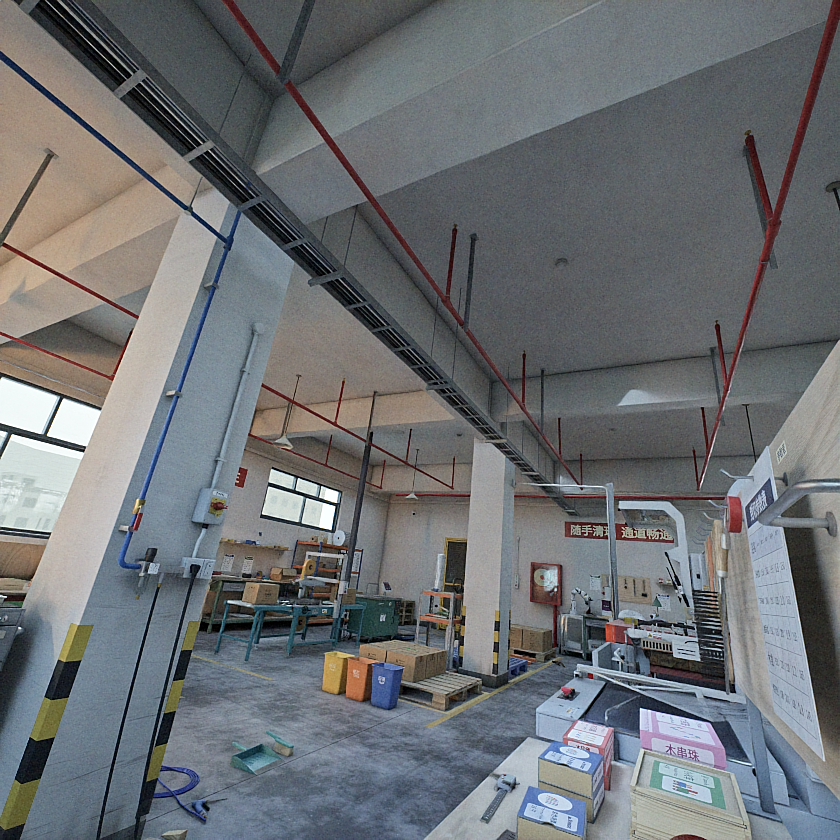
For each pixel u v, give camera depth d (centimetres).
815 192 286.7
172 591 188.3
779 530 45.8
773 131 253.5
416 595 1092.6
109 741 163.1
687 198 301.3
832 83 227.8
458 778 268.6
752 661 87.3
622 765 116.5
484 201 322.1
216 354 216.6
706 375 478.1
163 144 227.3
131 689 164.1
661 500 910.2
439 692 410.6
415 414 651.3
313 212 259.9
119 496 175.9
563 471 925.6
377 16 221.8
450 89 186.3
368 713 370.8
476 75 180.0
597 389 531.3
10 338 441.4
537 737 359.4
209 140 182.6
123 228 315.1
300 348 575.9
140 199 321.0
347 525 1059.5
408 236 363.8
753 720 103.9
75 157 324.8
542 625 931.3
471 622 550.3
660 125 257.2
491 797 90.8
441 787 254.6
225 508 200.7
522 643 765.9
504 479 600.3
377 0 215.6
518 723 390.6
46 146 318.3
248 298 237.0
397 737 324.2
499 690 504.3
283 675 461.3
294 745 289.2
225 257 218.1
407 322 401.1
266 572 832.2
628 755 144.5
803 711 42.5
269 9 224.0
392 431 871.5
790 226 313.7
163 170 320.0
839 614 41.4
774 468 59.5
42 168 319.7
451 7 202.7
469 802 87.7
